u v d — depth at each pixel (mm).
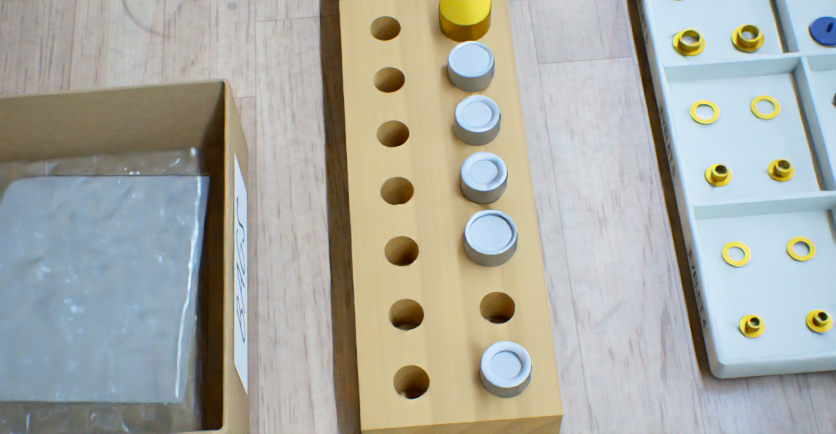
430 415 440
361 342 455
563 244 505
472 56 504
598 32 556
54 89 554
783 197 494
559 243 505
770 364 462
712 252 497
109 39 567
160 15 572
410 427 439
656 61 529
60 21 573
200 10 573
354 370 482
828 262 493
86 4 577
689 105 532
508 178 486
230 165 475
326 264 505
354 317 493
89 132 516
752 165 516
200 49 562
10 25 573
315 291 500
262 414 475
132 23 571
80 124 510
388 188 495
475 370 448
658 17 555
